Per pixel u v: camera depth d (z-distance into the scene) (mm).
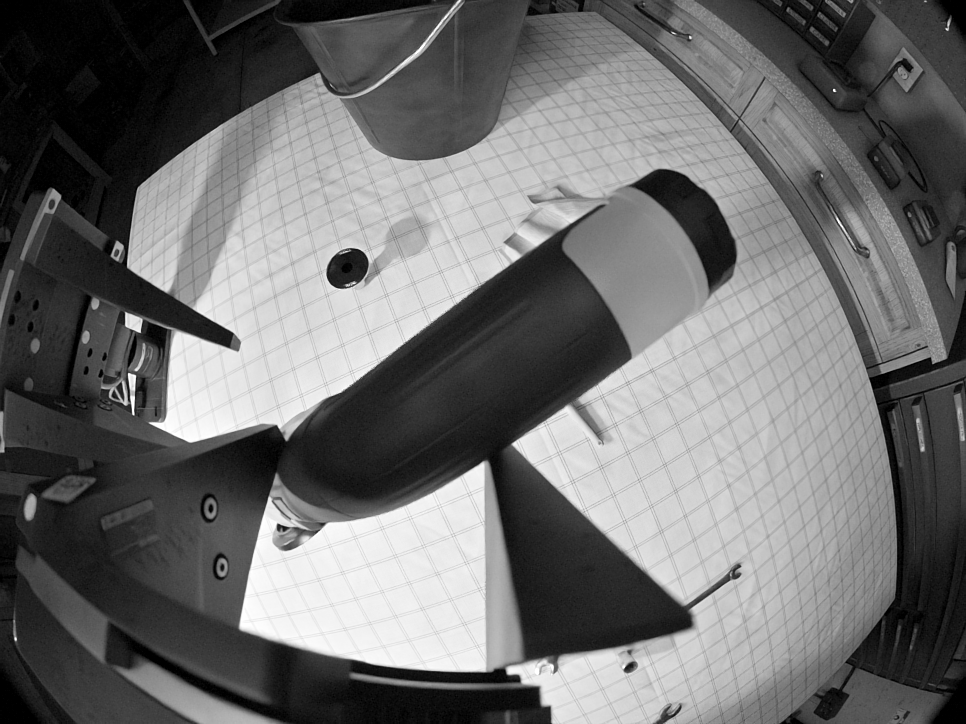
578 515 61
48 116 632
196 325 115
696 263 80
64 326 82
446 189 476
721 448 394
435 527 382
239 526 90
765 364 417
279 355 427
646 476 390
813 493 372
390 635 350
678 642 337
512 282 91
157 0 3151
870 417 392
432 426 89
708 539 369
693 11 434
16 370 52
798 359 417
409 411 90
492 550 72
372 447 92
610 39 576
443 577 369
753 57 395
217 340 123
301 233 466
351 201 476
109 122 1577
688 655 331
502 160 487
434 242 457
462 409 88
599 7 687
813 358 417
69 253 67
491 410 89
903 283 337
